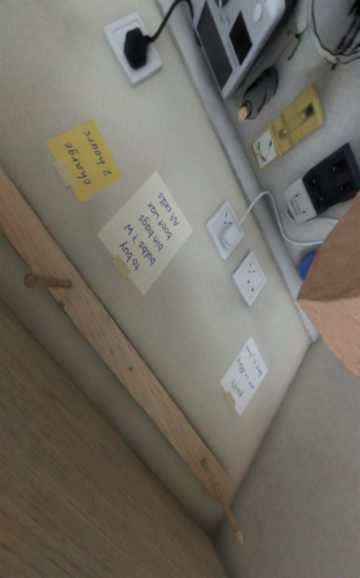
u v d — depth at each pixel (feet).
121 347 1.049
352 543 0.942
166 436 1.155
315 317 0.368
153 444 1.180
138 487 0.893
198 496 1.310
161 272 1.209
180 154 1.270
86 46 1.039
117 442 0.997
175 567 0.752
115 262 1.090
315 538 1.034
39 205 0.946
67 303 0.944
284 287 1.684
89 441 0.778
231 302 1.439
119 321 1.101
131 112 1.138
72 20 1.012
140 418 1.148
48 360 0.902
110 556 0.521
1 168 0.845
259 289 1.520
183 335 1.270
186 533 1.037
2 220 0.842
